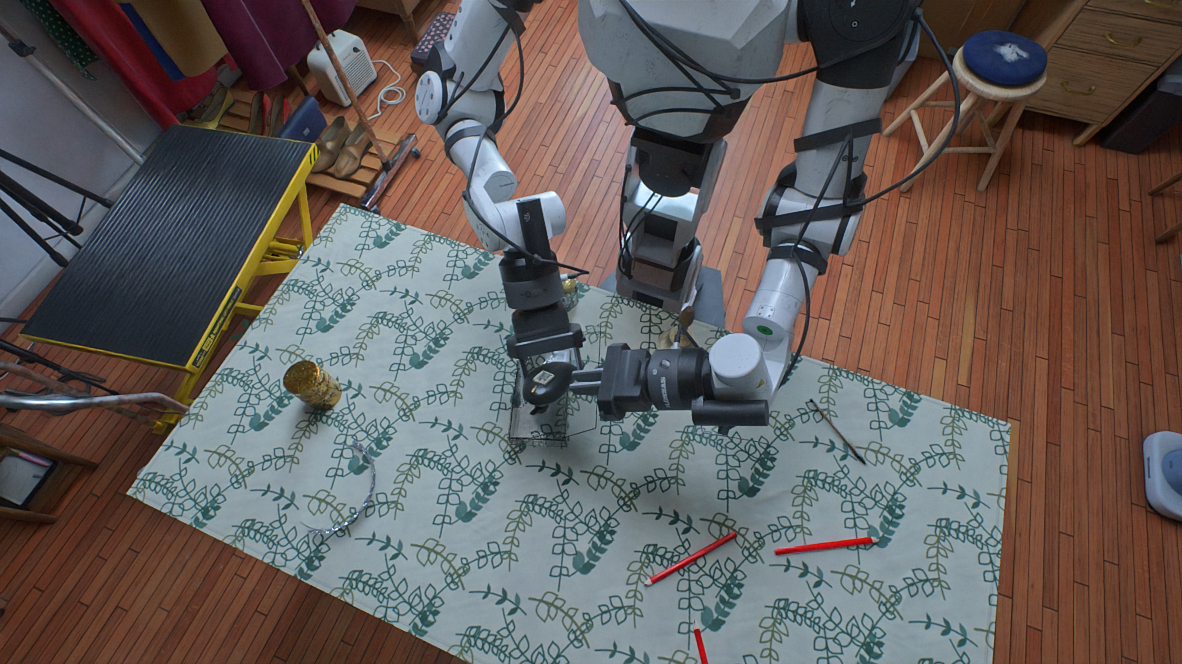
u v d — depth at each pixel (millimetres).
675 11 650
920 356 1910
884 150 2322
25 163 1611
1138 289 1997
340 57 2366
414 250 1203
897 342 1936
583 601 890
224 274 1382
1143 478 1709
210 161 1552
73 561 1700
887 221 2163
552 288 810
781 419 1012
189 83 2171
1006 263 2063
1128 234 2102
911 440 988
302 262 1199
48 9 1805
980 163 2276
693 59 691
